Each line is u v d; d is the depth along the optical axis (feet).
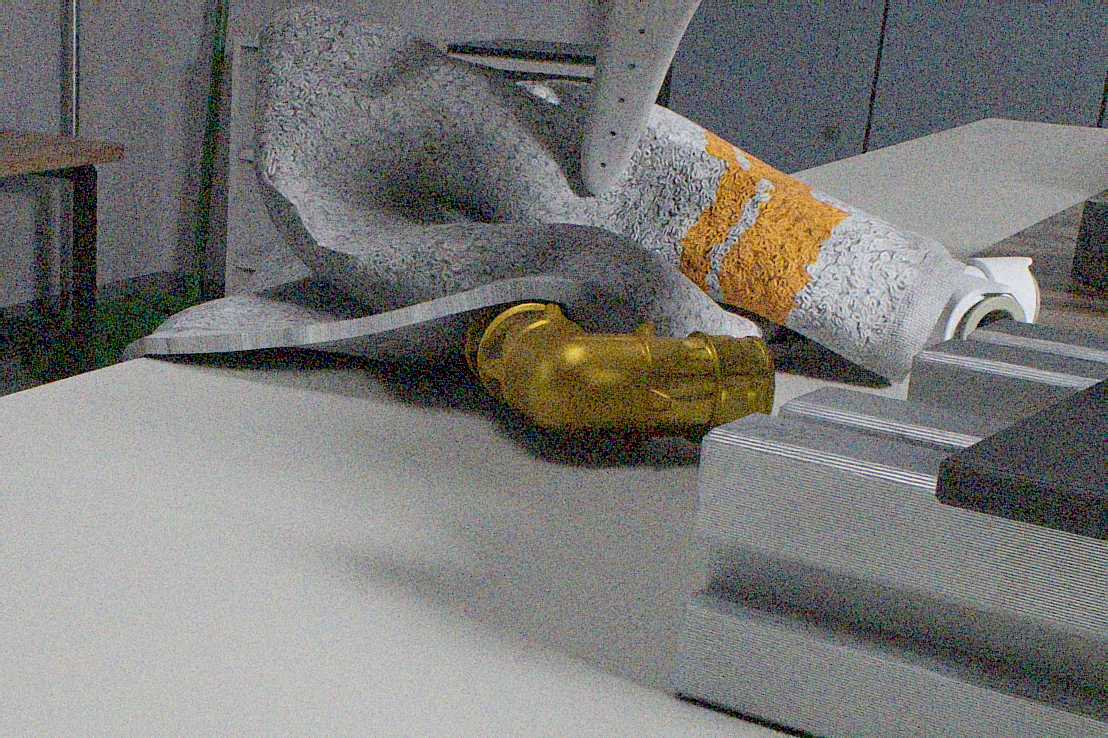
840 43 8.684
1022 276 1.636
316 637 0.972
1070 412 0.839
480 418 1.394
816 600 0.877
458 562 1.090
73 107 11.387
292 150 1.551
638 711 0.899
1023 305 1.558
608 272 1.406
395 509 1.180
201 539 1.112
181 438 1.313
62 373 11.475
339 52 1.550
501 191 1.563
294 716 0.878
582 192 1.594
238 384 1.462
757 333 1.535
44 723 0.861
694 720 0.891
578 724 0.882
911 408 0.917
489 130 1.555
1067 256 2.155
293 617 0.998
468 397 1.451
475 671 0.938
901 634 0.854
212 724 0.866
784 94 8.889
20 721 0.862
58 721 0.863
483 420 1.389
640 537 1.146
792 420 0.887
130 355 1.542
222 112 12.325
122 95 12.142
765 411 1.297
